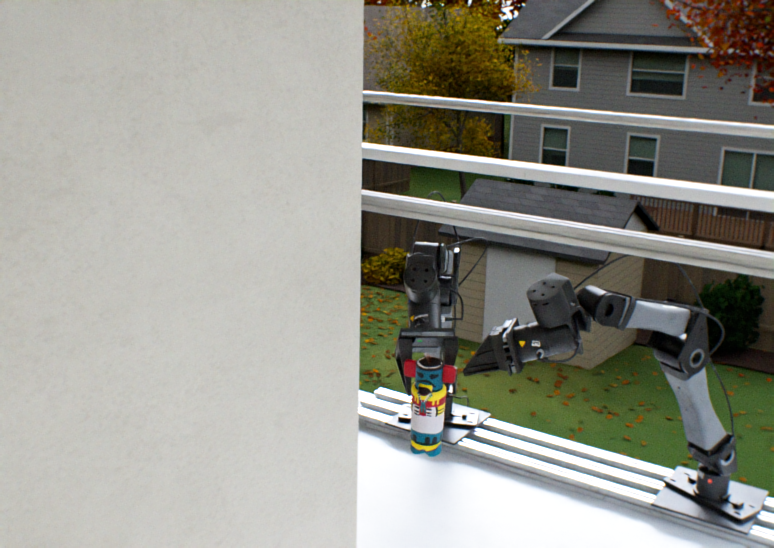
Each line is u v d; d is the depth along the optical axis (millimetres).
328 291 1037
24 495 739
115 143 752
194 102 816
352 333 1093
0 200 674
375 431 2265
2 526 726
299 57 924
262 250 929
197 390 886
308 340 1022
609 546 1811
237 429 947
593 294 1599
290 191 950
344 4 969
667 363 1759
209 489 927
